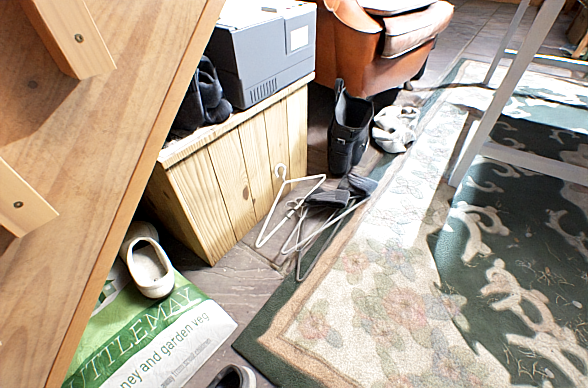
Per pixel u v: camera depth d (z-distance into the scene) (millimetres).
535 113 1412
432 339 637
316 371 591
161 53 363
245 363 613
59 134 307
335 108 913
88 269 404
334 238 846
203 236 693
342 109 1076
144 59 348
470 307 690
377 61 1041
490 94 1574
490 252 807
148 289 539
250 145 700
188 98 489
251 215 847
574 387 567
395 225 882
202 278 763
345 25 976
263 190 845
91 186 359
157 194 653
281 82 670
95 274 412
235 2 652
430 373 588
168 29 357
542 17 617
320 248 820
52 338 401
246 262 801
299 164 976
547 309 686
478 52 2149
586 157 1141
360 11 1013
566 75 1809
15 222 274
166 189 580
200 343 592
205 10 385
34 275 346
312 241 855
